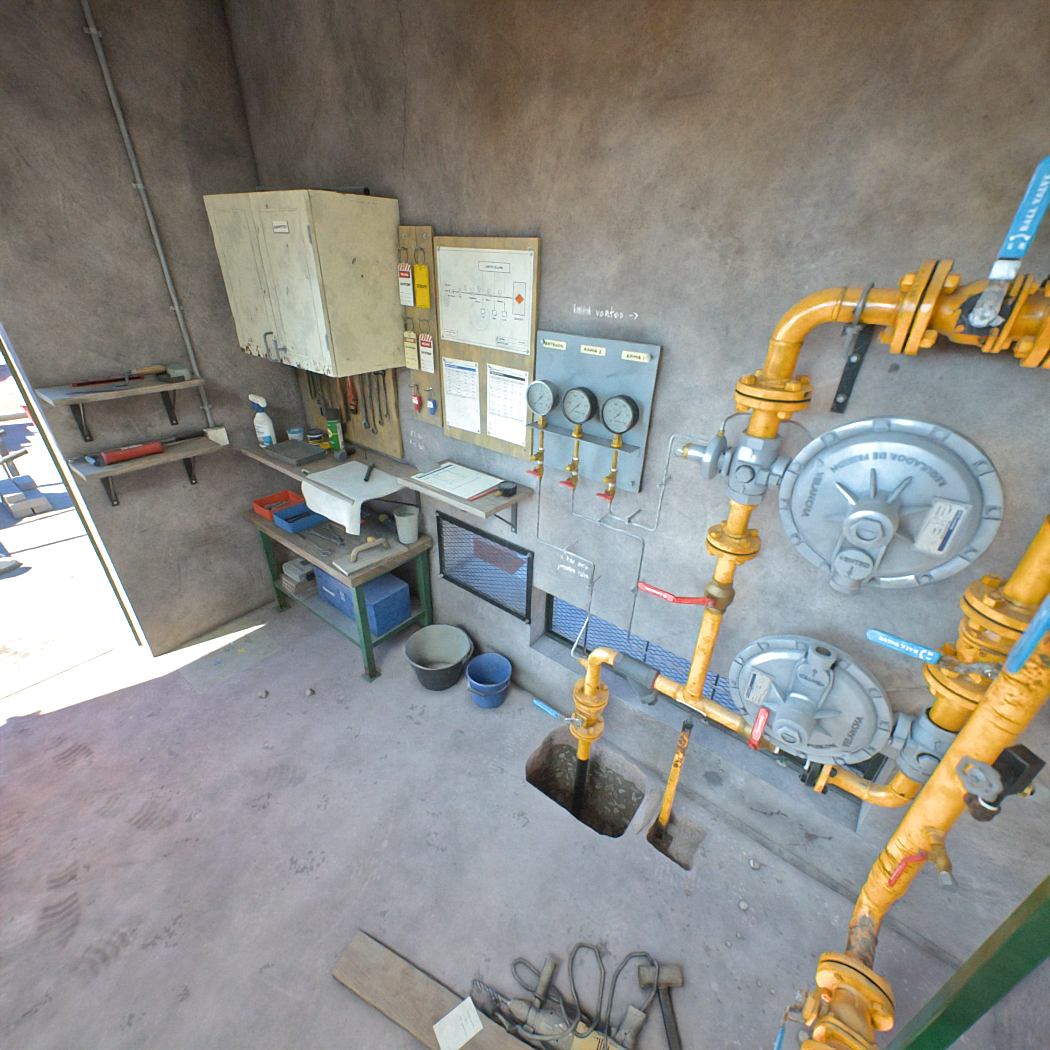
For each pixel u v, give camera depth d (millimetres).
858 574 1028
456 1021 1355
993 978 813
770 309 1193
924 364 1059
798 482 1063
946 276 824
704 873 1713
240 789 1934
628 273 1369
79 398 1823
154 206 1987
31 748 2075
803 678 1187
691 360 1349
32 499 3750
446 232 1700
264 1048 1327
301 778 1977
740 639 1568
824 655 1168
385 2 1532
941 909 1489
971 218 945
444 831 1811
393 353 1964
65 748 2077
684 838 1885
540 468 1713
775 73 1040
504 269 1587
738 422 1332
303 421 2740
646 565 1688
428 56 1507
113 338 2014
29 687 2352
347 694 2349
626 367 1442
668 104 1174
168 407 2227
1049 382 960
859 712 1155
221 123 2069
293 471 2214
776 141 1077
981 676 978
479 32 1387
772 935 1567
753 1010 1414
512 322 1642
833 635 1384
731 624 1568
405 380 2112
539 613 2225
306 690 2341
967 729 865
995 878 1360
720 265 1225
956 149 927
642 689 1626
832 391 1176
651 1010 1407
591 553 1820
